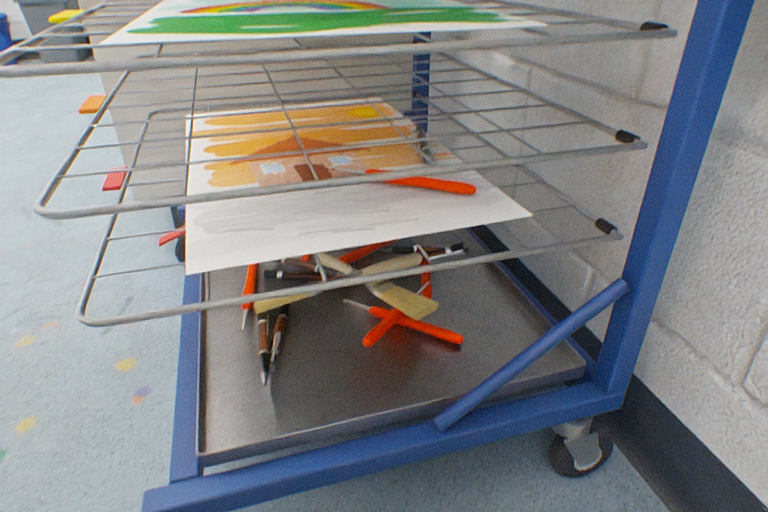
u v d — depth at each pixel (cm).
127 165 95.4
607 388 50.8
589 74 57.5
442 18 41.4
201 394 50.4
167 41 32.1
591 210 60.7
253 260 40.8
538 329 59.7
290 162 59.3
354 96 87.1
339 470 44.9
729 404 46.2
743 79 40.4
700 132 37.7
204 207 49.2
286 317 60.3
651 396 55.3
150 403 67.9
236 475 43.8
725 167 43.0
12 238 107.0
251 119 74.4
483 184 53.4
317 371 54.1
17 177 135.8
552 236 70.0
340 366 54.7
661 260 43.4
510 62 73.4
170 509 41.4
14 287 91.5
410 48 31.2
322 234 44.4
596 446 54.2
